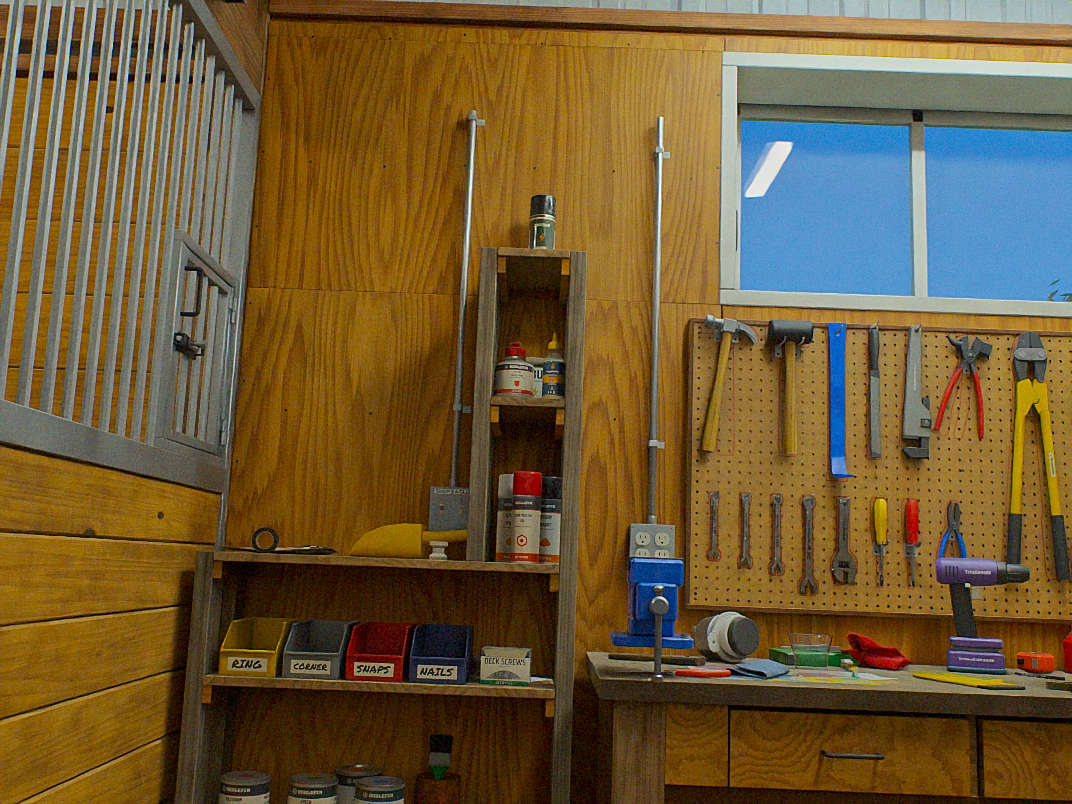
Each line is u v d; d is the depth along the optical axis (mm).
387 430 2548
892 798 1888
